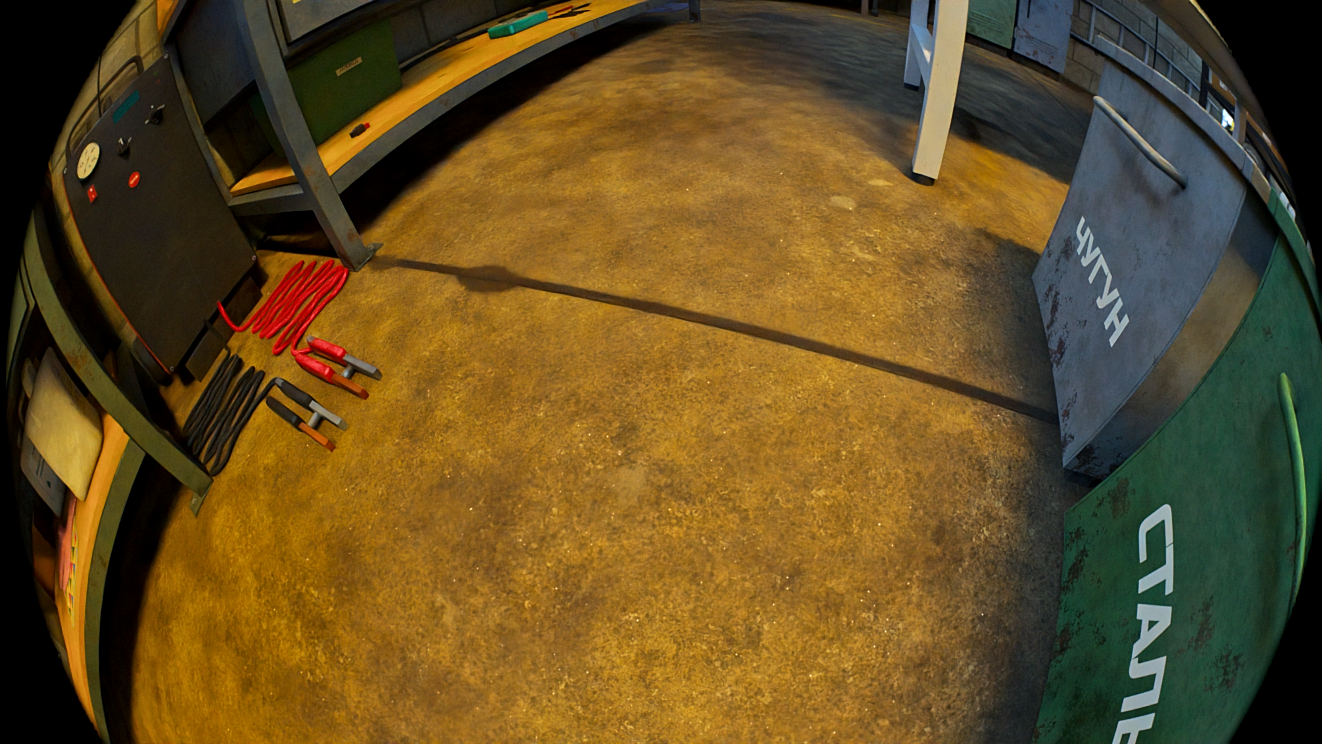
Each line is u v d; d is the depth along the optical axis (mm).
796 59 1178
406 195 830
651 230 648
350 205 866
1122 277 273
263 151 787
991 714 265
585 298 584
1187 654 90
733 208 668
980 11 1543
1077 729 165
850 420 451
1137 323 246
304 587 377
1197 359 179
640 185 726
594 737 303
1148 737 83
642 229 652
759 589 368
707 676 329
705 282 577
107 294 413
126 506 432
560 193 736
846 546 380
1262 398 75
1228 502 100
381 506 433
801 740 289
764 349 510
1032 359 473
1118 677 153
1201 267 144
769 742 291
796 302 547
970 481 398
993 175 740
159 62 193
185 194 431
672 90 1007
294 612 359
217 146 627
